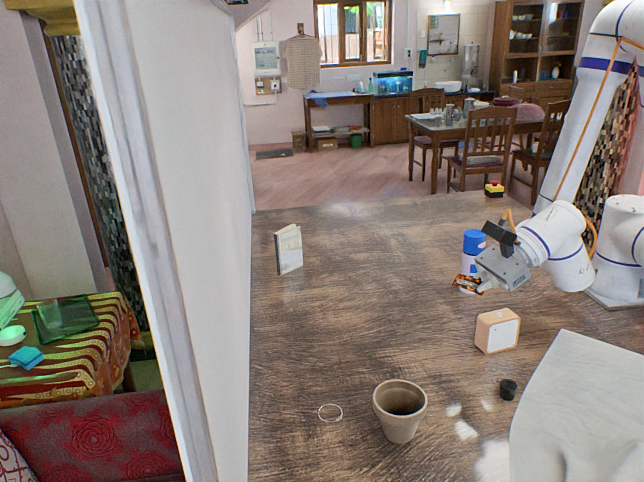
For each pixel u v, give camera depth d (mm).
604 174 2649
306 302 1526
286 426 1050
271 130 7313
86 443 1400
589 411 1044
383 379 1174
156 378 2520
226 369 771
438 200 2349
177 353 389
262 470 947
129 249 2438
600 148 2611
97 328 1808
